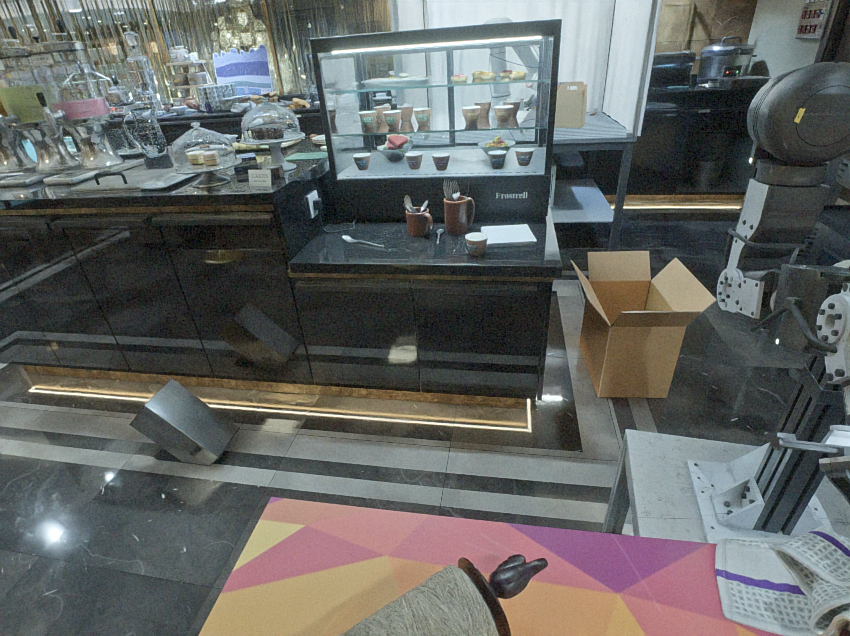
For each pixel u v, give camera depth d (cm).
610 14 323.2
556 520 137.7
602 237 330.0
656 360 171.6
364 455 165.2
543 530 47.0
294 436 175.7
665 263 286.5
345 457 164.9
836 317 39.5
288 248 155.2
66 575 131.2
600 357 178.9
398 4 246.3
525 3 330.3
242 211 151.3
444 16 342.4
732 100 344.3
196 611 120.7
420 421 178.5
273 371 185.6
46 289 184.3
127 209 157.6
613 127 291.4
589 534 46.2
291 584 43.7
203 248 161.8
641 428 167.7
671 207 377.8
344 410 186.8
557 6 328.7
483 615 32.9
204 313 176.0
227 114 414.3
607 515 118.7
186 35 575.2
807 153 48.4
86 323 190.3
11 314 195.7
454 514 141.9
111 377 214.2
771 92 49.6
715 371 192.9
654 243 314.9
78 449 176.2
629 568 42.9
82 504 153.2
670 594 40.6
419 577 43.6
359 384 181.1
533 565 37.6
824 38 286.2
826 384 63.2
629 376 176.5
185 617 119.4
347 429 177.2
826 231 236.5
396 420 179.9
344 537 47.7
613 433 166.6
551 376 197.3
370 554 45.9
